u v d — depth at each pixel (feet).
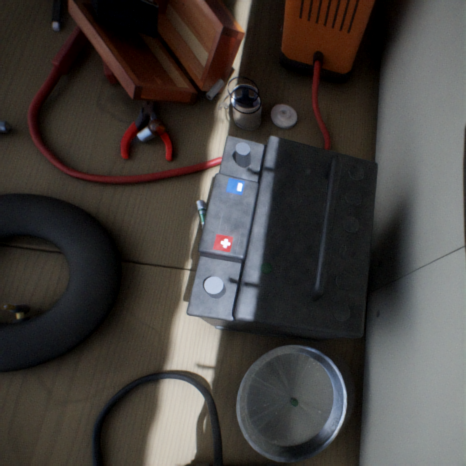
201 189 1.593
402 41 1.671
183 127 1.646
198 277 1.002
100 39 1.409
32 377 1.272
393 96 1.691
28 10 1.603
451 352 0.897
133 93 1.421
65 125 1.517
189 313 0.974
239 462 1.362
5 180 1.408
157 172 1.530
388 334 1.333
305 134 1.799
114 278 1.347
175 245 1.504
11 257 1.348
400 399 1.154
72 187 1.462
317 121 1.765
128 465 1.276
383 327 1.395
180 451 1.324
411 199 1.293
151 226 1.500
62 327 1.248
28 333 1.221
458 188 0.975
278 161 1.082
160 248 1.486
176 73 1.623
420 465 0.974
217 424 1.103
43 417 1.251
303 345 1.395
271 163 1.075
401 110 1.546
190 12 1.604
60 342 1.243
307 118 1.825
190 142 1.636
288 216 1.046
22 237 1.373
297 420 1.414
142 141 1.554
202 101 1.702
